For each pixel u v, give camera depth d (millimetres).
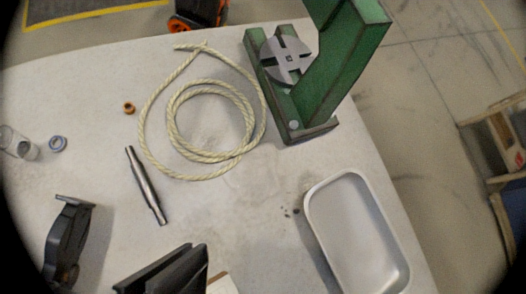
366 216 439
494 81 2363
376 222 434
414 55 2047
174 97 409
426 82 1964
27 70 357
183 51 457
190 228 354
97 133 362
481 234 1578
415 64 2005
